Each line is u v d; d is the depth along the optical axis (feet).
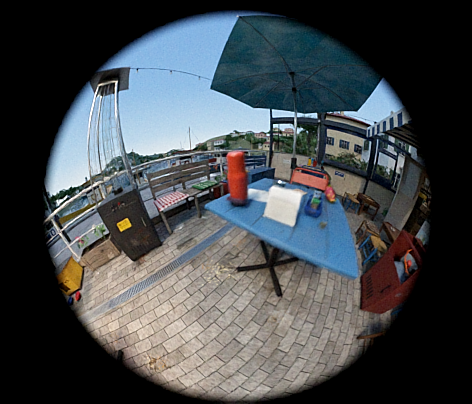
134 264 2.569
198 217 5.523
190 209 6.280
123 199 2.107
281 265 2.992
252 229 1.178
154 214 4.953
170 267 2.848
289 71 1.914
